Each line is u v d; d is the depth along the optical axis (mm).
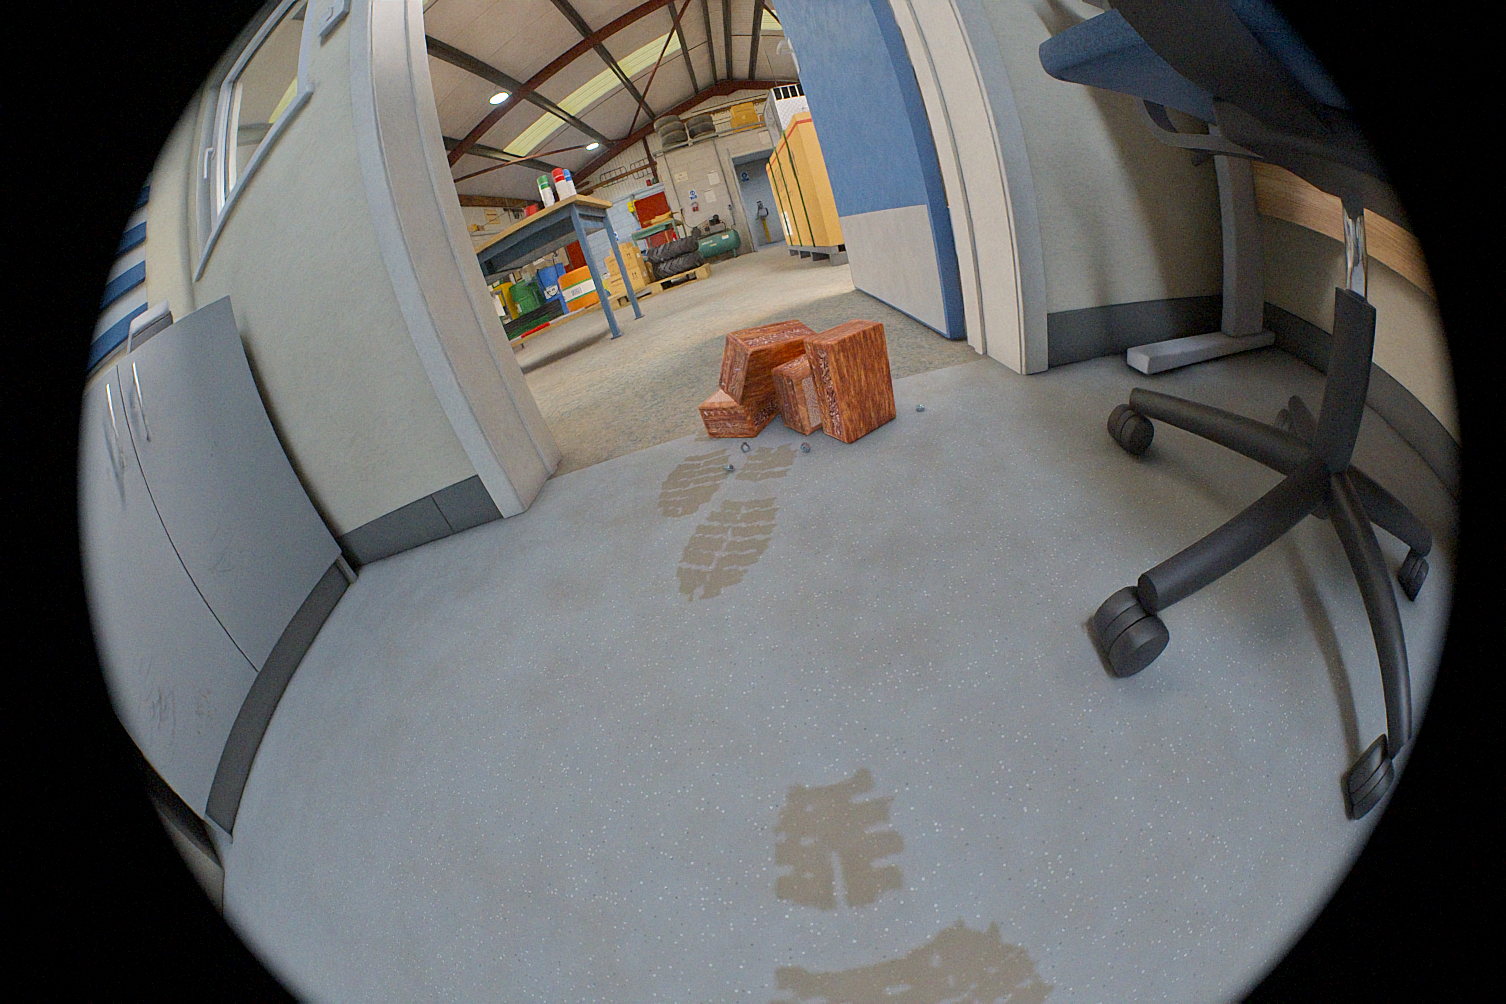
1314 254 258
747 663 355
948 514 439
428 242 513
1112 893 114
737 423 712
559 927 171
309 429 586
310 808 214
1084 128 425
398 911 144
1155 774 161
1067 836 161
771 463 629
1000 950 118
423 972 96
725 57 7160
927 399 670
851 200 1228
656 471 710
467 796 269
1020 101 417
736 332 632
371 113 302
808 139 2058
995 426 553
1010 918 133
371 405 591
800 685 324
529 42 3223
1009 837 178
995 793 206
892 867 188
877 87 662
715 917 180
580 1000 119
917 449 558
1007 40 355
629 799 264
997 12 324
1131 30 85
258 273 369
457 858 212
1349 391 96
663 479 679
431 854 210
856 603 379
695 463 695
